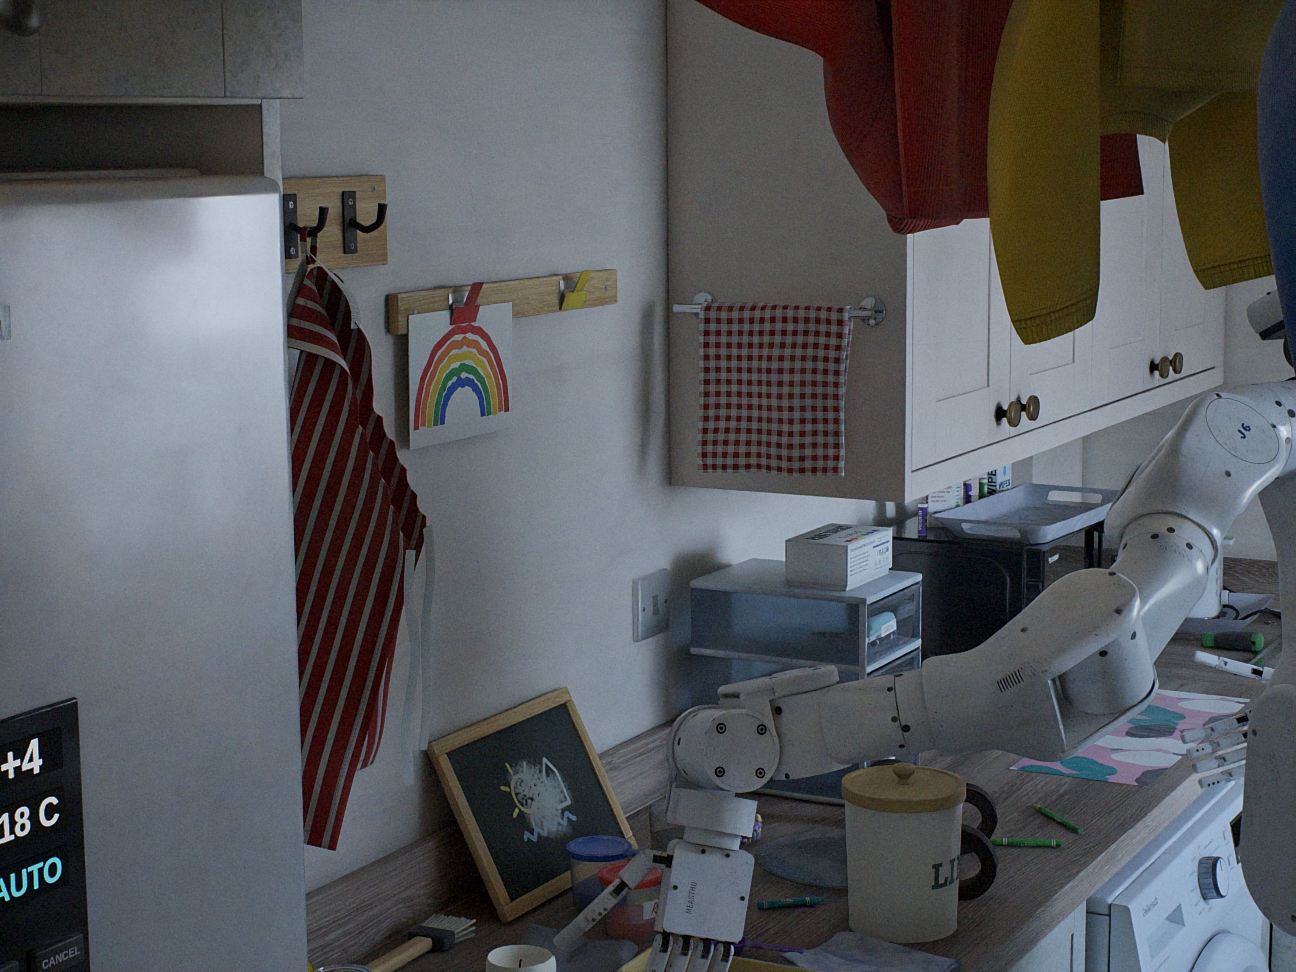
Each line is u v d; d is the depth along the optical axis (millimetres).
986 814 2815
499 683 2745
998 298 3172
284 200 2291
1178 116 1358
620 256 2933
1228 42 1351
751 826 2102
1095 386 3574
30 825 1195
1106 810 3005
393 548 2274
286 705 1385
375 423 2373
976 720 2075
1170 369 3927
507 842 2648
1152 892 2920
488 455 2691
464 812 2602
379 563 2282
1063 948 2790
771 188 2956
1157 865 2996
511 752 2724
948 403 3033
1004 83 1139
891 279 2892
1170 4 1243
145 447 1259
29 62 1175
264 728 1367
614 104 2895
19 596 1182
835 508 3575
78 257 1204
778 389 2925
